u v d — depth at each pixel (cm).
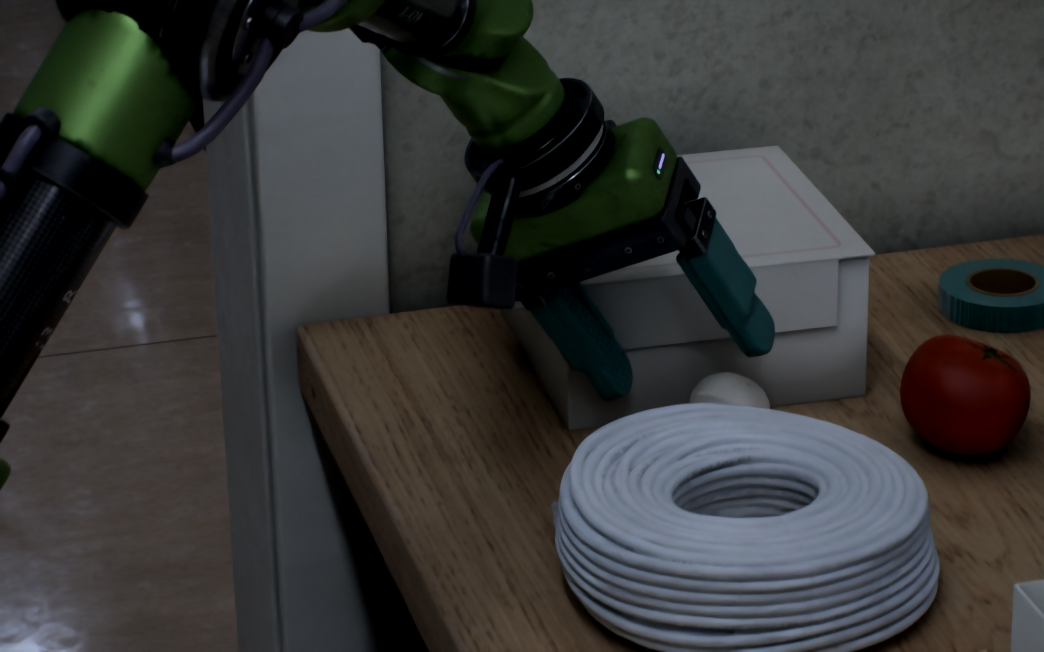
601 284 153.8
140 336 399.5
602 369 151.9
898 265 176.5
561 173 142.4
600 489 138.6
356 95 166.2
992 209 180.8
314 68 165.0
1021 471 151.7
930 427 151.5
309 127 166.3
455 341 167.8
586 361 151.5
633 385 156.8
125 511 353.1
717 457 142.1
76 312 407.2
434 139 169.9
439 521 148.0
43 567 340.8
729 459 142.2
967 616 138.3
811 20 173.1
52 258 108.3
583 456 140.9
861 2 173.4
